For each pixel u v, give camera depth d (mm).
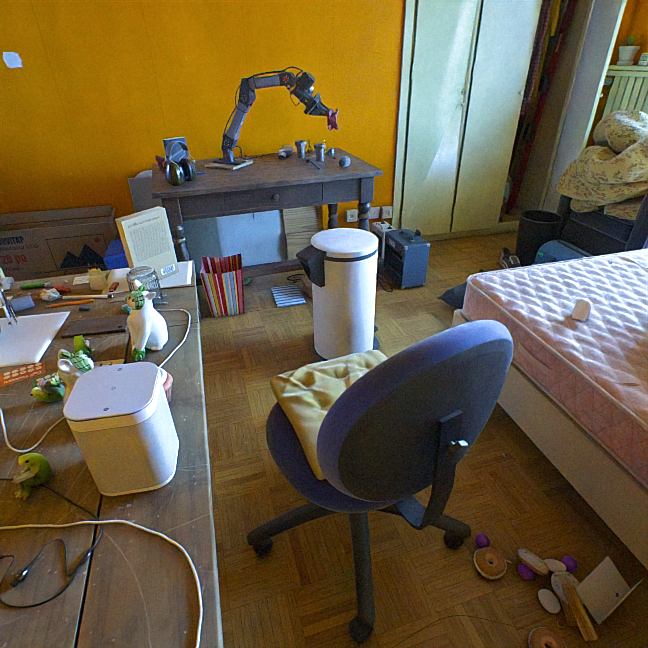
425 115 2976
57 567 589
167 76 2529
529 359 1453
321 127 2876
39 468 685
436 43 2762
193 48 2491
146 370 683
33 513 660
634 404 1139
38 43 2317
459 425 869
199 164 2567
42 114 2478
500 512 1457
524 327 1469
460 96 2967
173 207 2146
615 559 1318
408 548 1358
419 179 3203
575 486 1345
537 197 3690
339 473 824
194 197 2165
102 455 634
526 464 1622
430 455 906
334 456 796
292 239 3103
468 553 1341
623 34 3043
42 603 550
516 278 1760
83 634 521
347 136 2946
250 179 2244
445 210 3386
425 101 2929
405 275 2759
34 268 2758
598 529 1400
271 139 2840
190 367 960
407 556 1336
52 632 523
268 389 2008
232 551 1359
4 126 2464
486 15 2749
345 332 2052
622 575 1278
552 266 1849
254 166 2497
